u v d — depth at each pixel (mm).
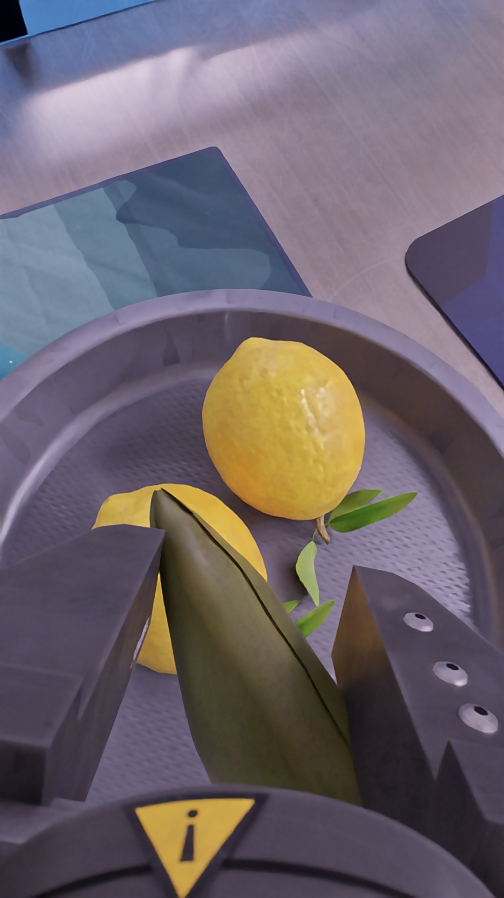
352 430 230
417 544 274
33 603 99
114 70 363
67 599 103
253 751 115
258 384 221
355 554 270
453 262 331
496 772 69
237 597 133
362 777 106
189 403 289
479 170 360
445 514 280
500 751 74
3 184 327
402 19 401
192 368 293
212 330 281
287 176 346
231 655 125
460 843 66
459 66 390
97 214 324
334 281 323
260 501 236
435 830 73
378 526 275
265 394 219
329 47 386
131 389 287
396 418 292
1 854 54
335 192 344
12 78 355
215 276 317
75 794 82
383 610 123
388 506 256
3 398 251
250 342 237
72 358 259
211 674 125
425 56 391
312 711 119
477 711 90
